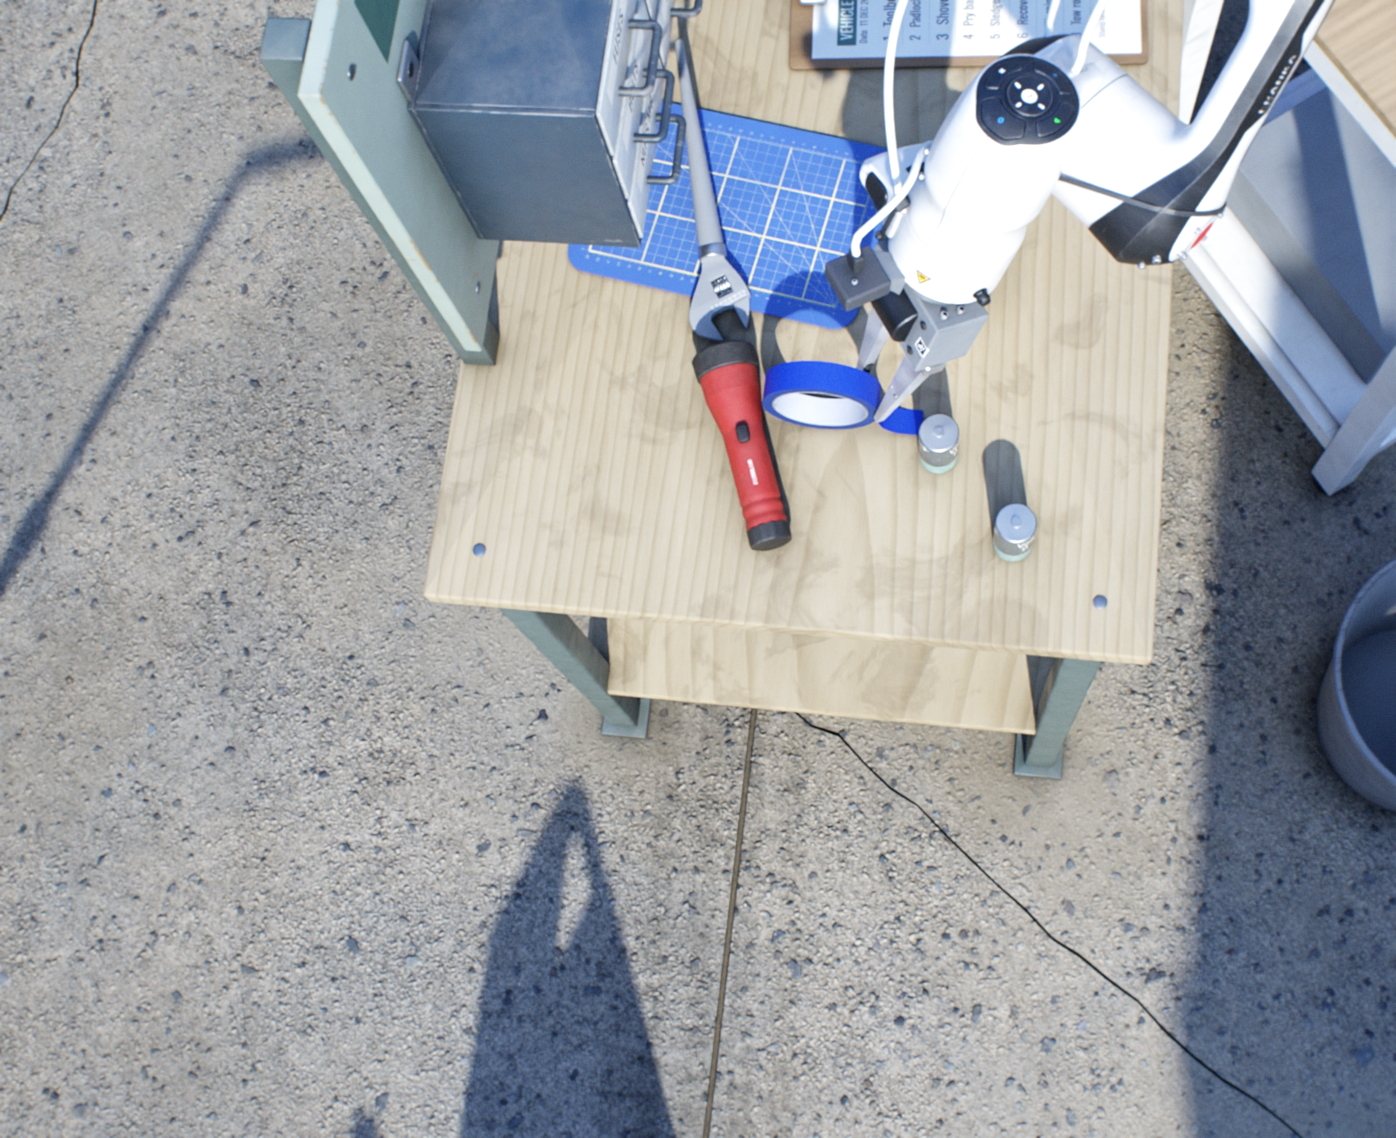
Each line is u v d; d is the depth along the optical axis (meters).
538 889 2.256
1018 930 2.167
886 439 1.517
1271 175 2.120
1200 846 2.166
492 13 1.247
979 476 1.498
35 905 2.335
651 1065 2.180
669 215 1.595
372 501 2.426
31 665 2.427
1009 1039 2.134
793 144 1.599
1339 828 2.150
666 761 2.279
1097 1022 2.126
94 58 2.680
